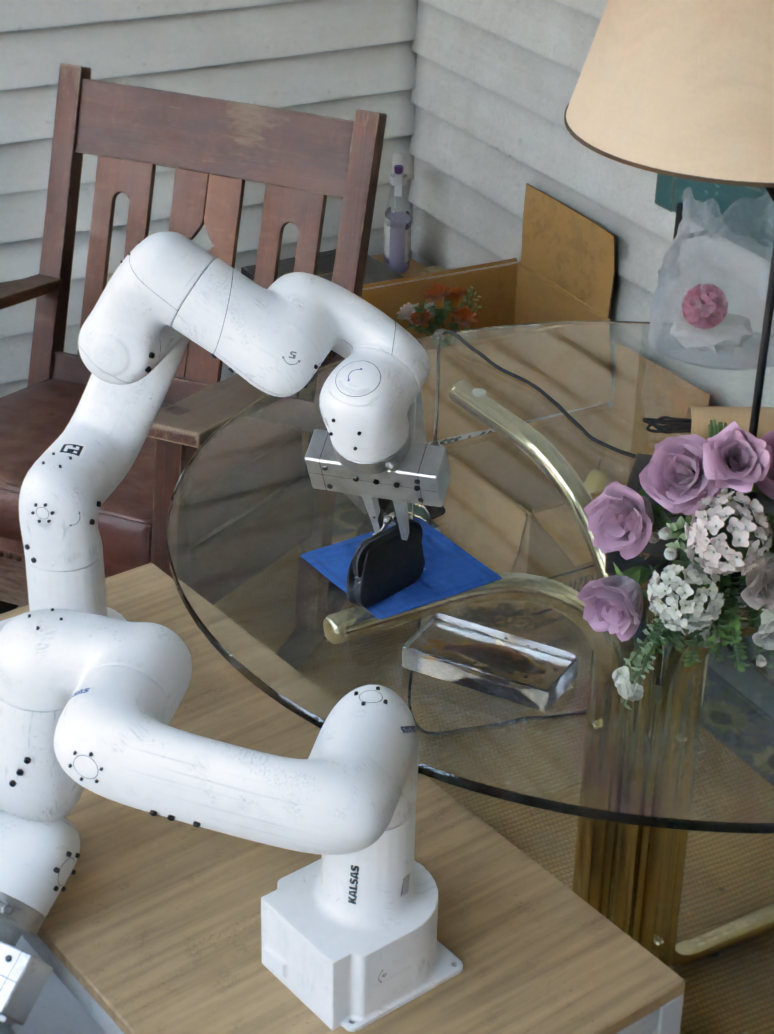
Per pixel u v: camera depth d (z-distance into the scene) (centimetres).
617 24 179.6
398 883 160.0
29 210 367.5
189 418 256.2
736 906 267.3
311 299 175.9
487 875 178.1
